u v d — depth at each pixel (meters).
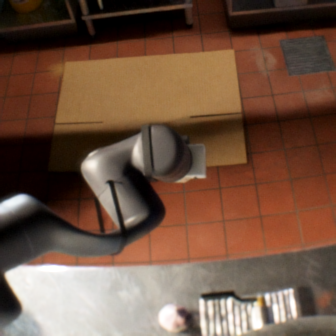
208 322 0.743
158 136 0.639
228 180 1.906
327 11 2.404
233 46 2.399
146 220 0.600
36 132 2.172
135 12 2.399
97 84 2.320
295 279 0.797
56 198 1.929
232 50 2.364
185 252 1.716
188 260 1.692
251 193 1.853
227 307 0.773
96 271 0.853
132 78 2.321
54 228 0.540
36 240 0.524
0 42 2.621
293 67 2.268
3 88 2.382
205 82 2.253
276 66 2.280
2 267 0.493
